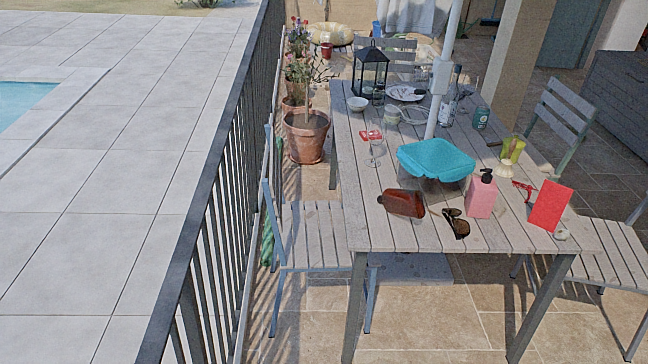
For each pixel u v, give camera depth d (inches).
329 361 72.93
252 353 73.52
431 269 87.95
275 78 159.59
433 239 55.89
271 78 136.21
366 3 225.32
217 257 54.65
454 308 83.16
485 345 76.76
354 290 61.74
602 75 147.28
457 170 58.93
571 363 74.57
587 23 185.41
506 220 59.72
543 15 95.96
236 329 70.79
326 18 226.69
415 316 81.24
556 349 76.71
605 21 187.31
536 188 66.64
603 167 128.15
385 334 77.73
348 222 57.93
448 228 57.80
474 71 189.72
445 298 85.08
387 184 65.58
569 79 186.80
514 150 70.14
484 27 234.11
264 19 113.21
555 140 140.68
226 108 61.50
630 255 71.35
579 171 125.76
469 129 81.51
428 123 74.97
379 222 58.21
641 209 75.26
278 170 68.58
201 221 41.48
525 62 102.13
